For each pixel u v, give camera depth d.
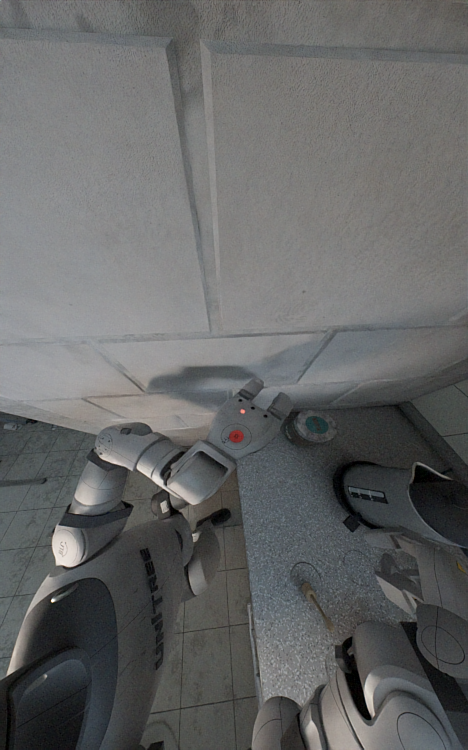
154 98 0.086
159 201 0.119
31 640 0.201
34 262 0.146
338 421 0.609
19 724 0.152
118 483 0.290
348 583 0.369
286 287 0.185
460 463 0.491
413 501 0.302
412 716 0.126
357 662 0.158
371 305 0.216
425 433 0.570
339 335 0.265
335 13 0.075
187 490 0.185
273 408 0.266
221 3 0.072
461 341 0.306
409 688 0.135
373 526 0.417
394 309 0.226
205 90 0.087
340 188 0.120
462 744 0.117
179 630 0.810
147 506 1.107
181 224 0.131
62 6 0.070
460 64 0.085
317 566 0.385
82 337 0.233
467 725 0.119
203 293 0.184
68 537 0.256
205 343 0.256
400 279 0.187
